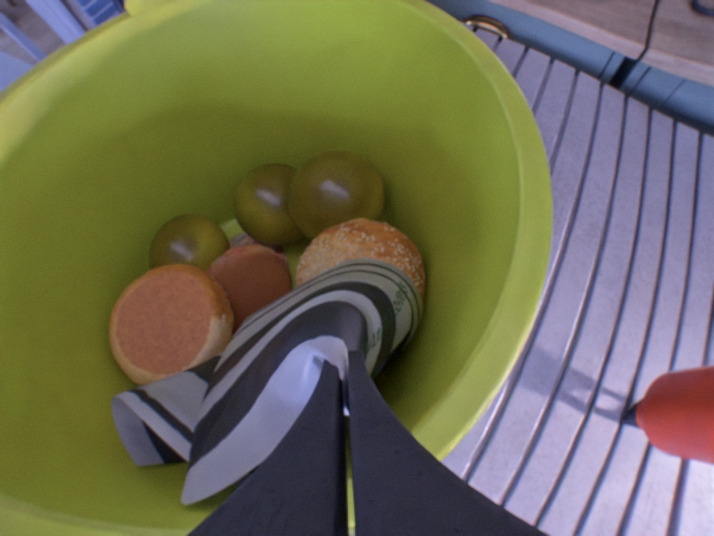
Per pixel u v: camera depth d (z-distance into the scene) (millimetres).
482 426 327
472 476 312
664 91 496
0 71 1562
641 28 453
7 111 177
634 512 283
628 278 375
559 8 471
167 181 317
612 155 427
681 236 383
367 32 212
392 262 234
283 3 214
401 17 187
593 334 350
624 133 443
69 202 232
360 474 55
